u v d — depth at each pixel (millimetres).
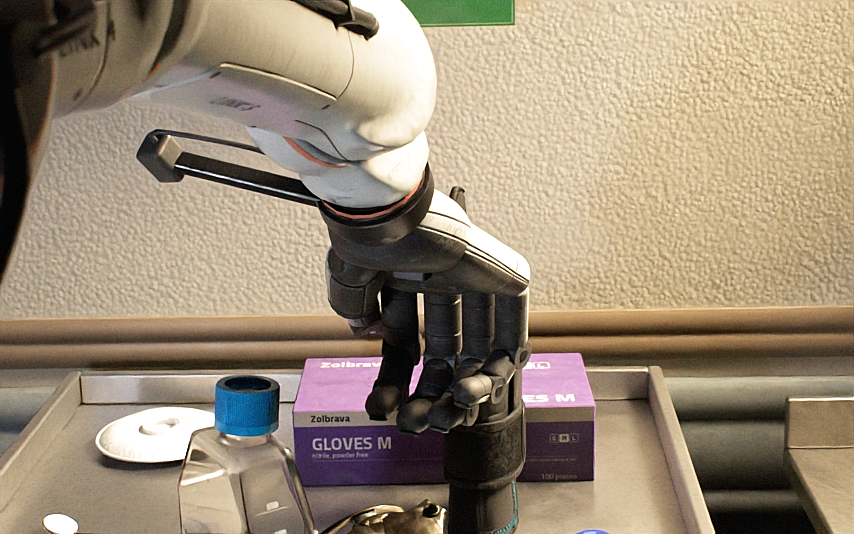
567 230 1376
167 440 1221
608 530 1077
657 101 1341
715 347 1397
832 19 1316
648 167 1358
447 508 1120
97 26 421
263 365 1420
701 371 1411
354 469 1160
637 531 1074
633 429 1263
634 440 1239
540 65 1334
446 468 1067
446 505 1125
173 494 1157
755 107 1340
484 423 1037
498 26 1325
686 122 1345
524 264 889
